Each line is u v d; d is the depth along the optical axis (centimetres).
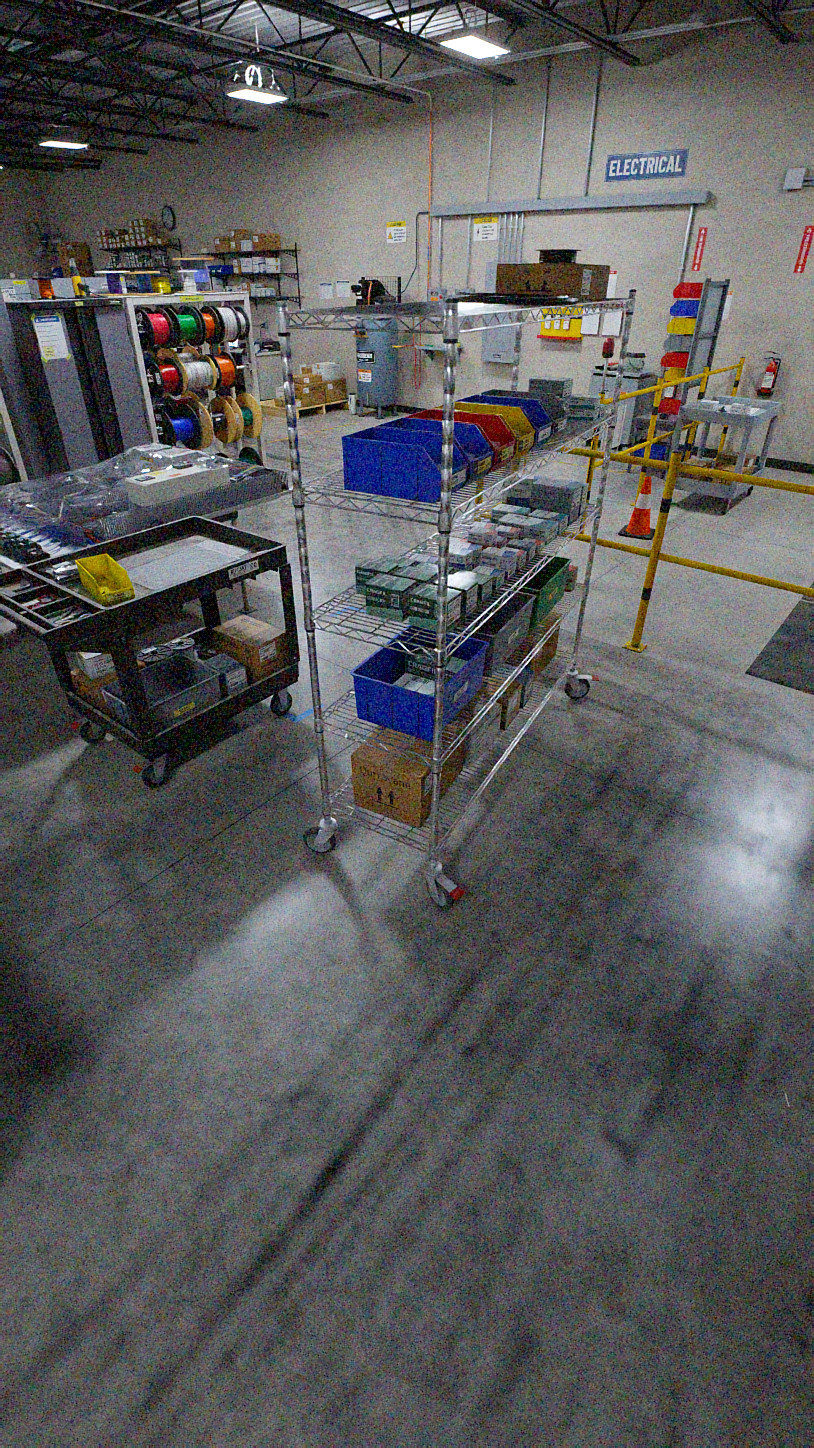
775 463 728.1
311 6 510.7
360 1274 140.9
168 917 221.2
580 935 214.8
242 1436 119.7
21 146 1264.3
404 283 913.9
